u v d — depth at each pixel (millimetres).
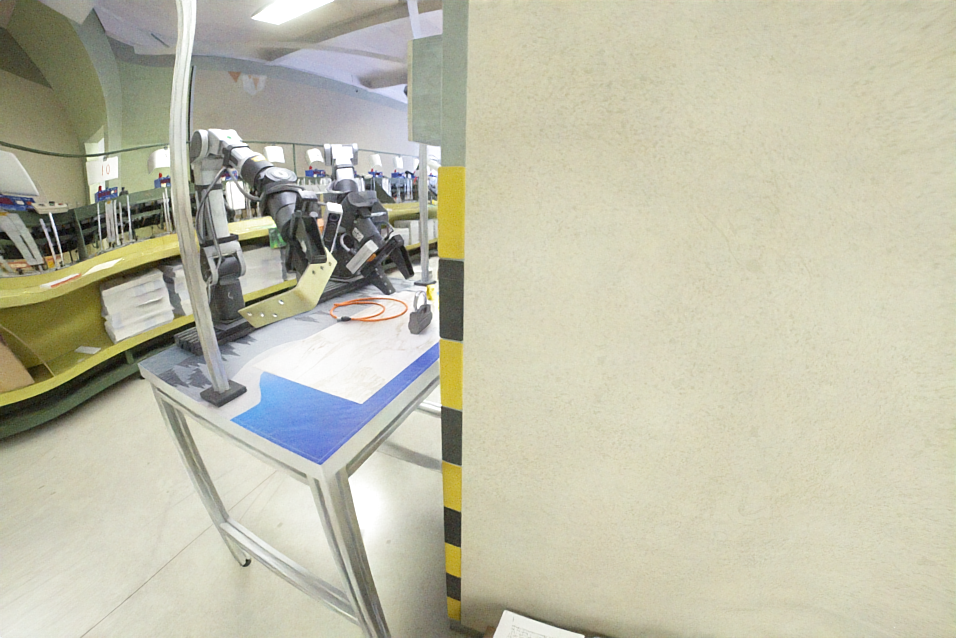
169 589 737
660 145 304
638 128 306
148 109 2527
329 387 587
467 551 635
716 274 324
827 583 363
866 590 343
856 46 194
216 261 717
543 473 496
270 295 3200
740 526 400
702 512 417
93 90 2093
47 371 1248
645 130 304
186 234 437
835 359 292
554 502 508
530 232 385
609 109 310
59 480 974
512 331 436
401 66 4997
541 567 574
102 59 1982
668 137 298
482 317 445
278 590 855
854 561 336
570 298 393
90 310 1645
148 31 2147
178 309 2094
